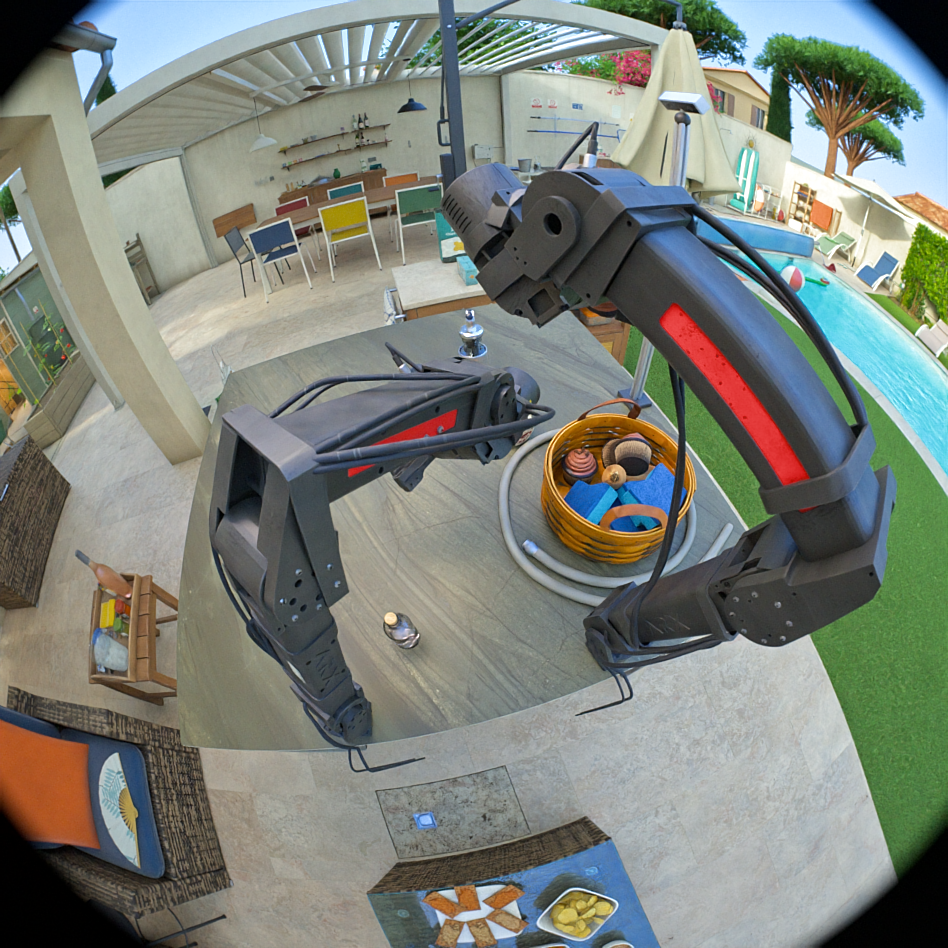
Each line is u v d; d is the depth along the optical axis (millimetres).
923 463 1621
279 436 182
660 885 579
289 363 1009
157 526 1719
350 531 643
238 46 1023
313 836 785
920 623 924
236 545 202
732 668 1143
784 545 177
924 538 1242
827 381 2303
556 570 565
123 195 3364
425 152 5154
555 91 4624
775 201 7005
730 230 150
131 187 3357
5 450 2484
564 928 357
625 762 981
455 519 651
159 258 4627
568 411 808
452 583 575
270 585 186
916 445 1750
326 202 3768
